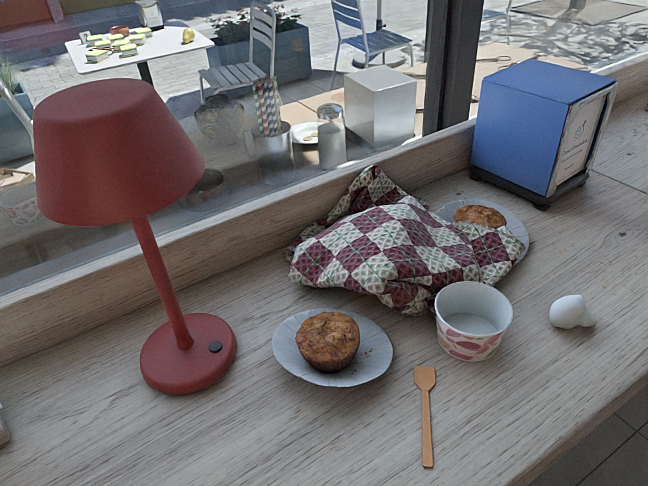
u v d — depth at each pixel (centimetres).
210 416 42.1
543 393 41.6
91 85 32.2
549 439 38.3
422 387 42.7
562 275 52.9
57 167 29.1
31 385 46.0
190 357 45.0
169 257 52.0
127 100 29.7
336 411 41.6
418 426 40.0
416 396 42.2
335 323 44.7
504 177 64.9
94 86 31.8
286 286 54.6
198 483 37.4
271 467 38.1
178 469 38.4
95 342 49.8
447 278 47.2
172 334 47.5
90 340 50.1
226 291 54.6
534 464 36.9
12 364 48.2
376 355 45.3
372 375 42.4
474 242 54.1
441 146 66.7
